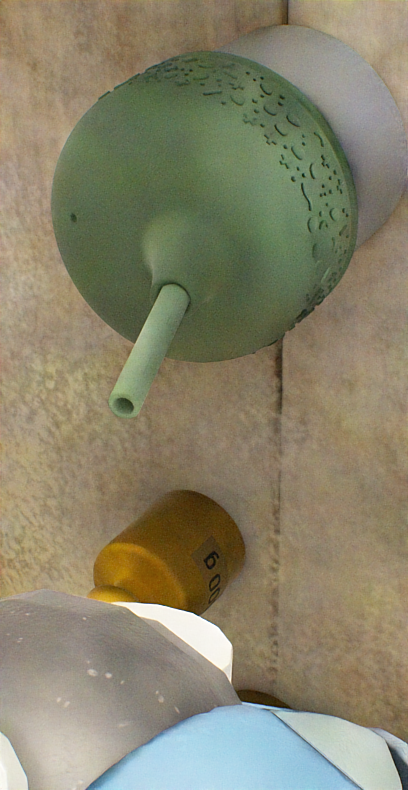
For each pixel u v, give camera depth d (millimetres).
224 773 131
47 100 601
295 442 611
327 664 651
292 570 639
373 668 639
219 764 132
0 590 735
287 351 595
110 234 488
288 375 599
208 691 143
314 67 510
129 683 137
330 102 503
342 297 572
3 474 700
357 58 523
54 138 607
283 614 652
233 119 473
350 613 634
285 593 647
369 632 632
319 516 621
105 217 487
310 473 614
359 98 513
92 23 576
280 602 650
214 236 470
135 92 484
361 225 515
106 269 495
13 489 701
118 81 581
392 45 520
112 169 480
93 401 654
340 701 657
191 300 463
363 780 196
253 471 627
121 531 639
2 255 646
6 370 673
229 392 617
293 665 661
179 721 137
